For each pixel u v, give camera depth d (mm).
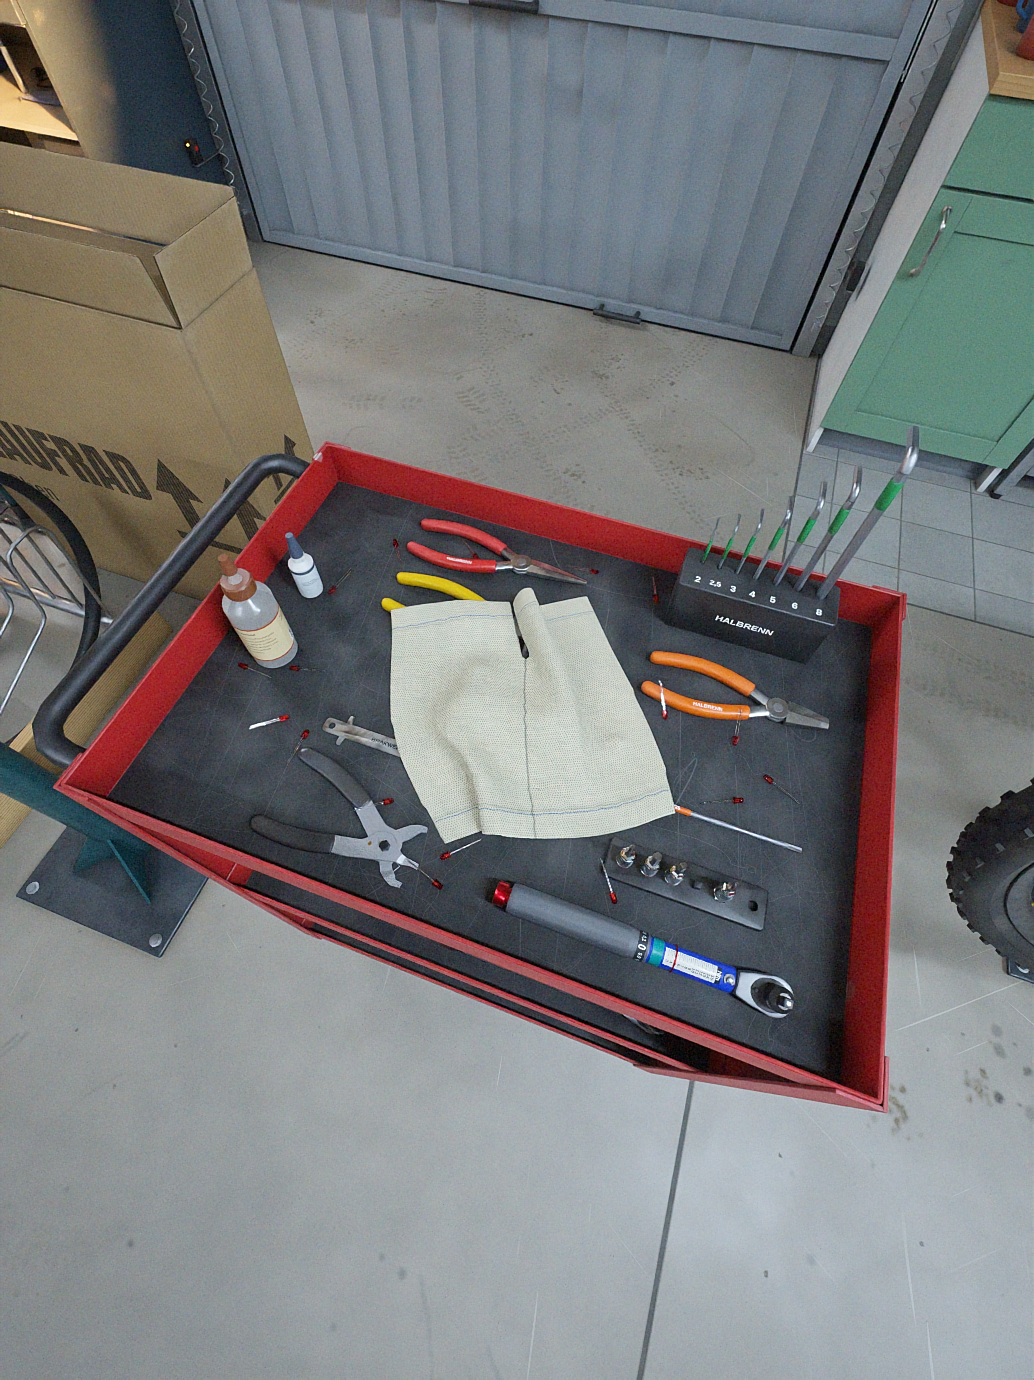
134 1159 1028
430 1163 1033
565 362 2194
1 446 1326
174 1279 954
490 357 2201
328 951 1196
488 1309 944
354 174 2267
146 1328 926
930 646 1593
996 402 1667
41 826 1310
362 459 690
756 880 502
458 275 2419
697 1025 448
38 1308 935
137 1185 1011
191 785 534
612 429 2011
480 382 2126
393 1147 1043
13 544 1181
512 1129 1059
